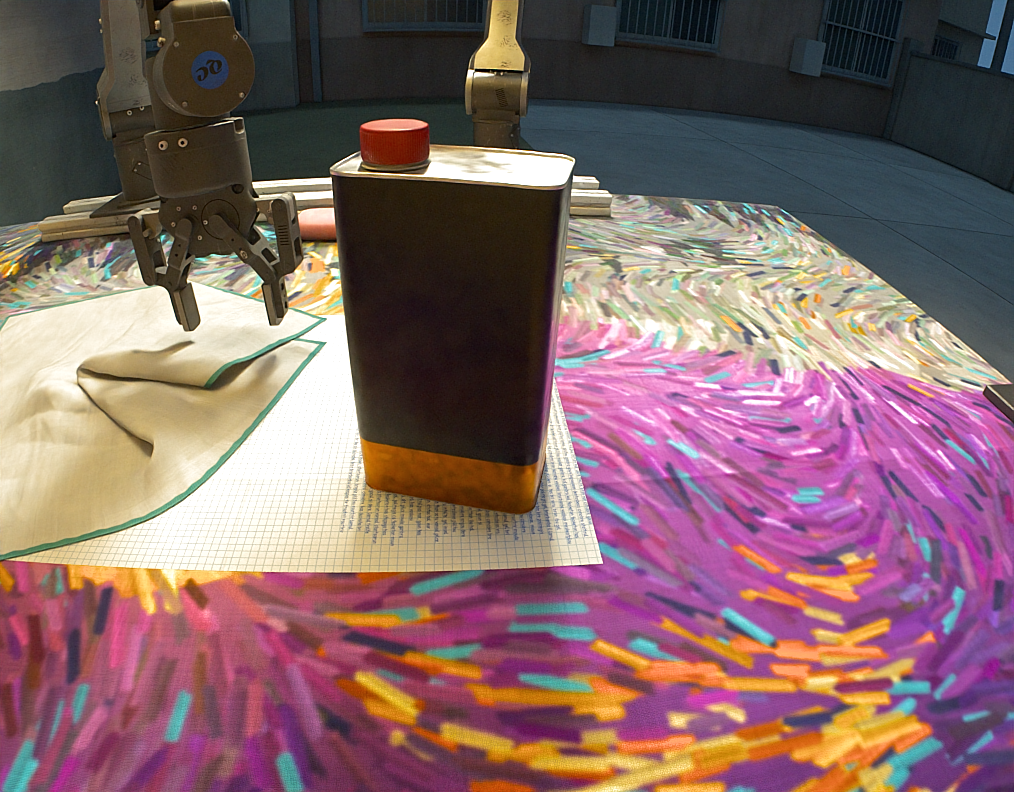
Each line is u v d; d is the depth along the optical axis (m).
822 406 0.459
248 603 0.284
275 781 0.213
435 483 0.345
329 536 0.326
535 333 0.277
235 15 5.846
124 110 0.649
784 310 0.605
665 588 0.309
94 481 0.342
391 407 0.317
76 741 0.209
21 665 0.233
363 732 0.235
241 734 0.227
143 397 0.402
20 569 0.279
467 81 0.714
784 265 0.718
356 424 0.410
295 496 0.349
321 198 0.747
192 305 0.458
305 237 0.684
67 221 0.696
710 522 0.350
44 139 1.997
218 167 0.373
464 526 0.339
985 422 0.455
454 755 0.230
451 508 0.350
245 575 0.299
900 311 0.636
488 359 0.289
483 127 0.748
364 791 0.214
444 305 0.276
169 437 0.364
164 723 0.225
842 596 0.304
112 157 2.650
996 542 0.337
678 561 0.325
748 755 0.232
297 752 0.224
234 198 0.400
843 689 0.257
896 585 0.310
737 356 0.516
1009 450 0.422
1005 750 0.220
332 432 0.401
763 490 0.375
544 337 0.281
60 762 0.200
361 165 0.255
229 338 0.475
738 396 0.464
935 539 0.340
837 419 0.445
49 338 0.487
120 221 0.718
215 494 0.345
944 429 0.442
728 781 0.222
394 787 0.217
